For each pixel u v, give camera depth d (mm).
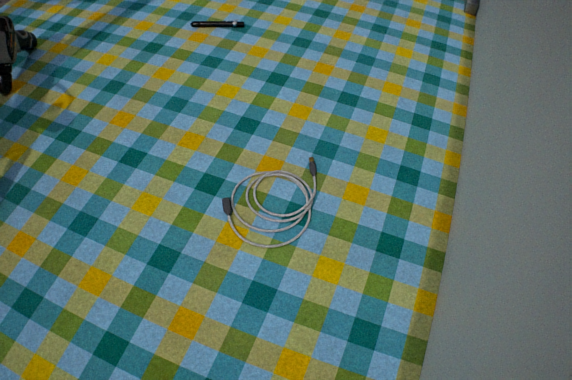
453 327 501
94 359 564
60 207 716
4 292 610
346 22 1123
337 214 741
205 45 1023
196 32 1057
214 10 1128
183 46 1017
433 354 549
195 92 914
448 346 492
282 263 679
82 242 677
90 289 629
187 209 730
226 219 723
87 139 817
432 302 649
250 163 800
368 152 834
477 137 725
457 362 433
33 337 573
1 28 834
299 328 616
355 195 768
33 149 794
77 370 552
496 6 863
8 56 857
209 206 737
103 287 633
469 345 415
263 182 775
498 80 667
